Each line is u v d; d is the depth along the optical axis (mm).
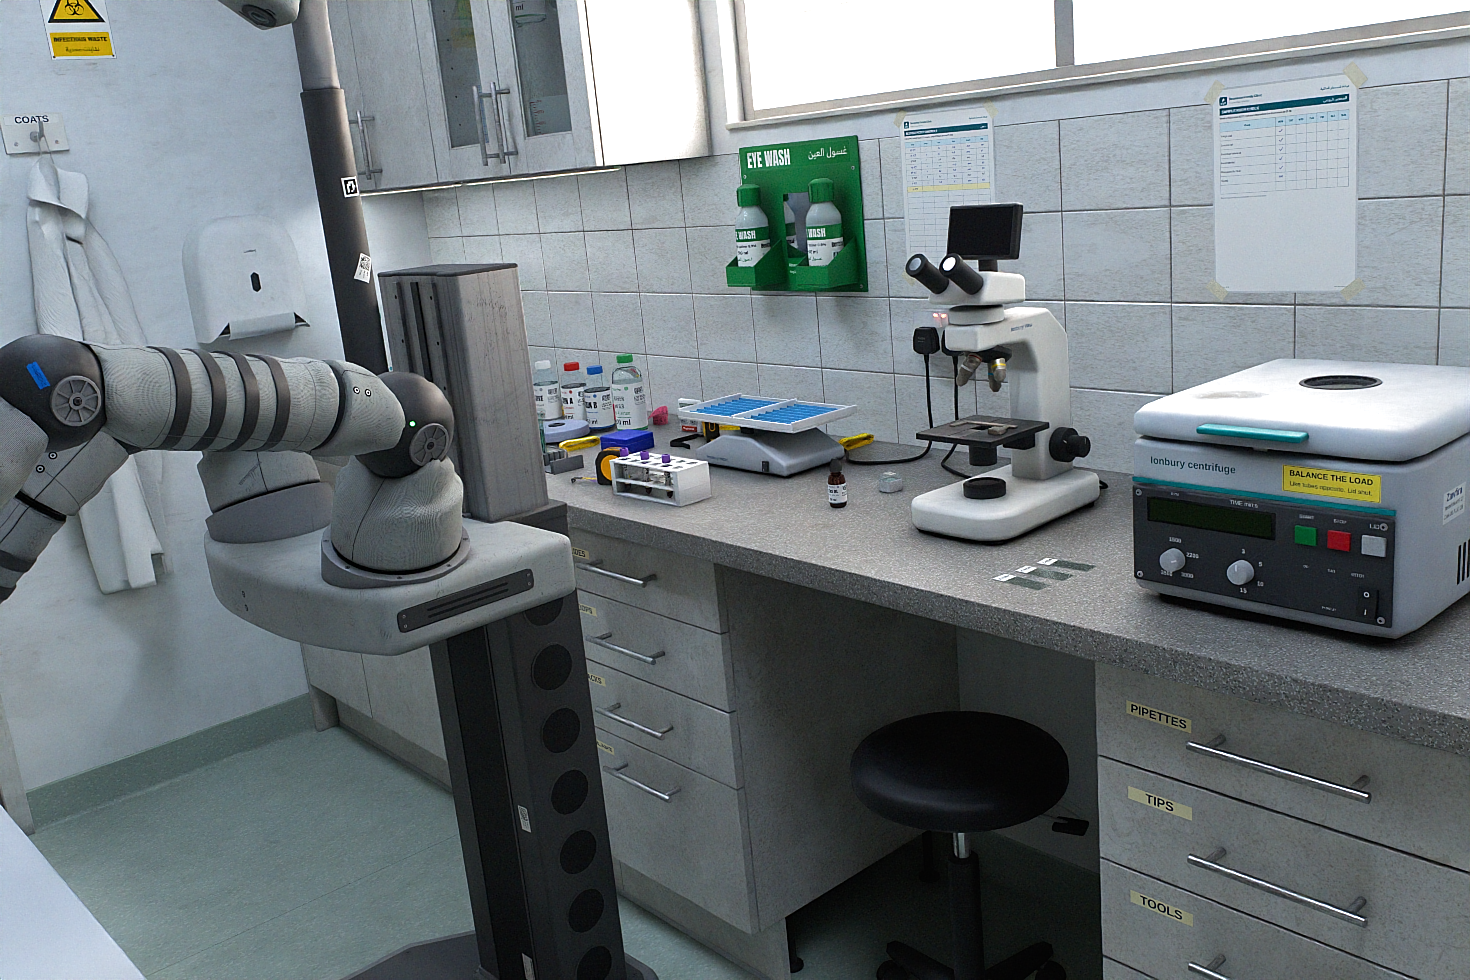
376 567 1465
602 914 1906
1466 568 1456
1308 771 1399
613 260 3139
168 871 3024
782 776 2287
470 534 1649
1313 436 1384
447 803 3222
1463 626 1427
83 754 3341
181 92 3299
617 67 2588
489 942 2012
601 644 2357
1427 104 1707
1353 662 1364
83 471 1346
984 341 1860
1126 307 2114
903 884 2674
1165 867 1573
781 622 2237
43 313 3050
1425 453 1345
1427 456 1357
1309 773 1399
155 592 3410
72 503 1347
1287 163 1861
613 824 2567
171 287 3342
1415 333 1785
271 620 1567
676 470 2238
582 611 2465
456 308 1650
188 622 3477
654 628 2293
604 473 2451
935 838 2752
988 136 2237
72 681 3301
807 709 2308
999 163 2234
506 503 1727
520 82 2727
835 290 2592
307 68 1569
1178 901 1570
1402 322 1794
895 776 1954
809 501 2203
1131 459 2173
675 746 2331
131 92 3222
